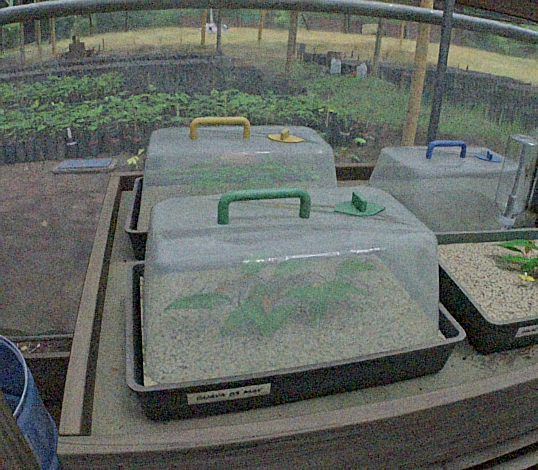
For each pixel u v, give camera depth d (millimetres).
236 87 5570
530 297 603
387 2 13210
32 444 701
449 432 481
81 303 576
